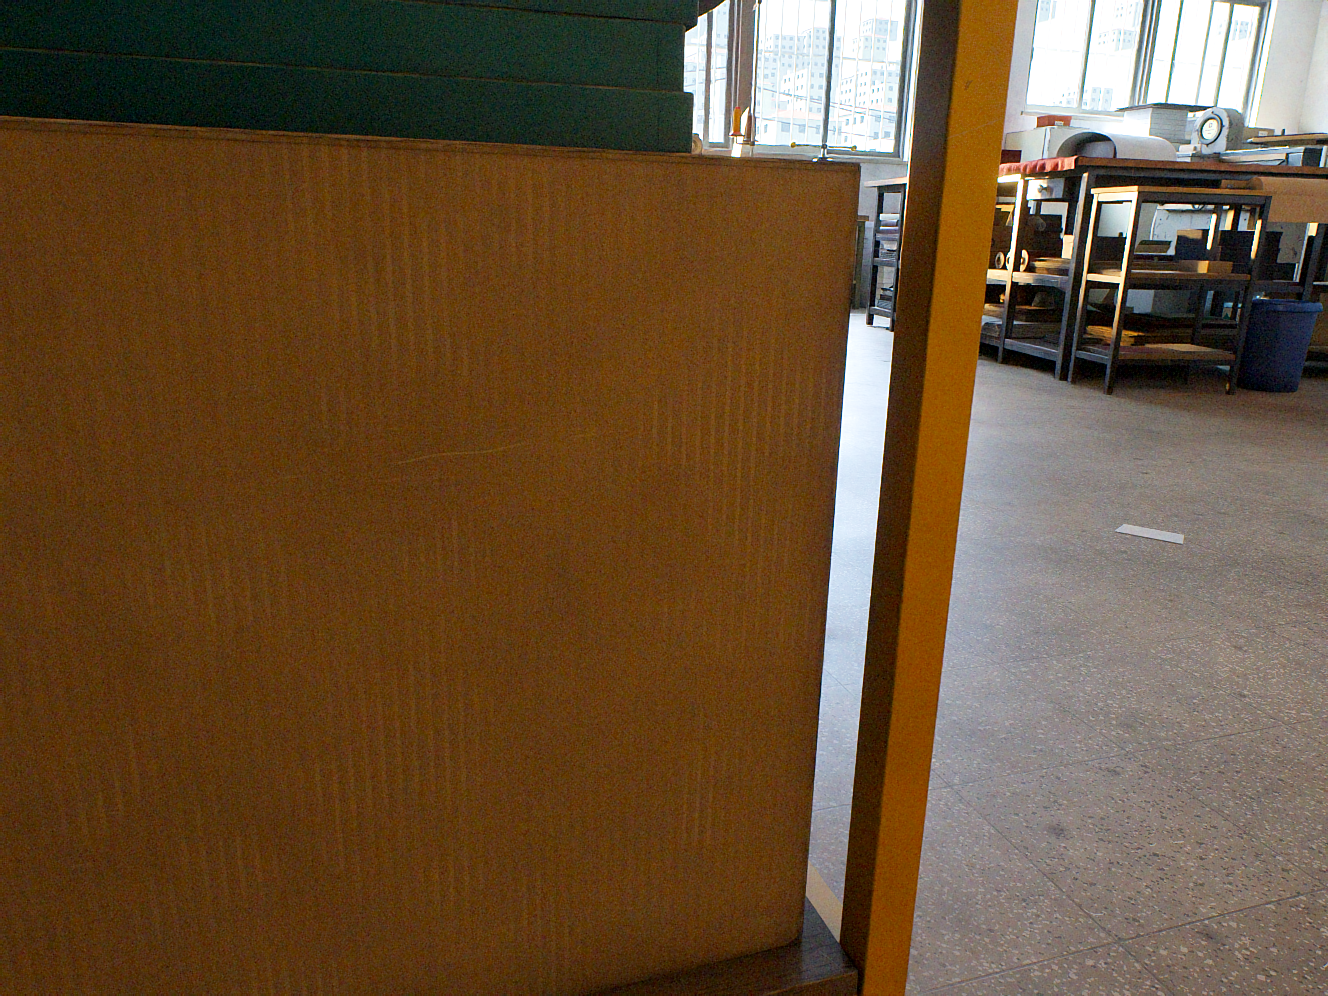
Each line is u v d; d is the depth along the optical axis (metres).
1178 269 3.864
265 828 0.459
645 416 0.467
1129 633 1.480
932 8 0.448
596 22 0.434
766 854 0.567
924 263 0.467
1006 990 0.773
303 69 0.405
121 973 0.454
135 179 0.370
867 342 5.307
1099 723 1.202
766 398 0.487
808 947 0.591
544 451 0.454
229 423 0.405
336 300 0.406
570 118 0.437
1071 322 4.008
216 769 0.443
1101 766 1.105
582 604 0.483
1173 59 8.560
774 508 0.505
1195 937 0.837
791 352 0.484
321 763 0.460
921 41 0.458
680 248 0.451
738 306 0.468
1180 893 0.893
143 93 0.392
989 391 3.747
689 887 0.555
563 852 0.520
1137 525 2.041
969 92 0.441
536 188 0.421
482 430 0.442
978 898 0.879
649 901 0.548
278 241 0.393
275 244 0.393
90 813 0.429
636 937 0.551
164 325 0.387
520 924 0.523
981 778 1.073
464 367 0.431
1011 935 0.834
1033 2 7.910
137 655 0.418
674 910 0.556
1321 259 4.860
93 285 0.375
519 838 0.508
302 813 0.463
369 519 0.435
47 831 0.425
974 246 0.463
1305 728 1.204
